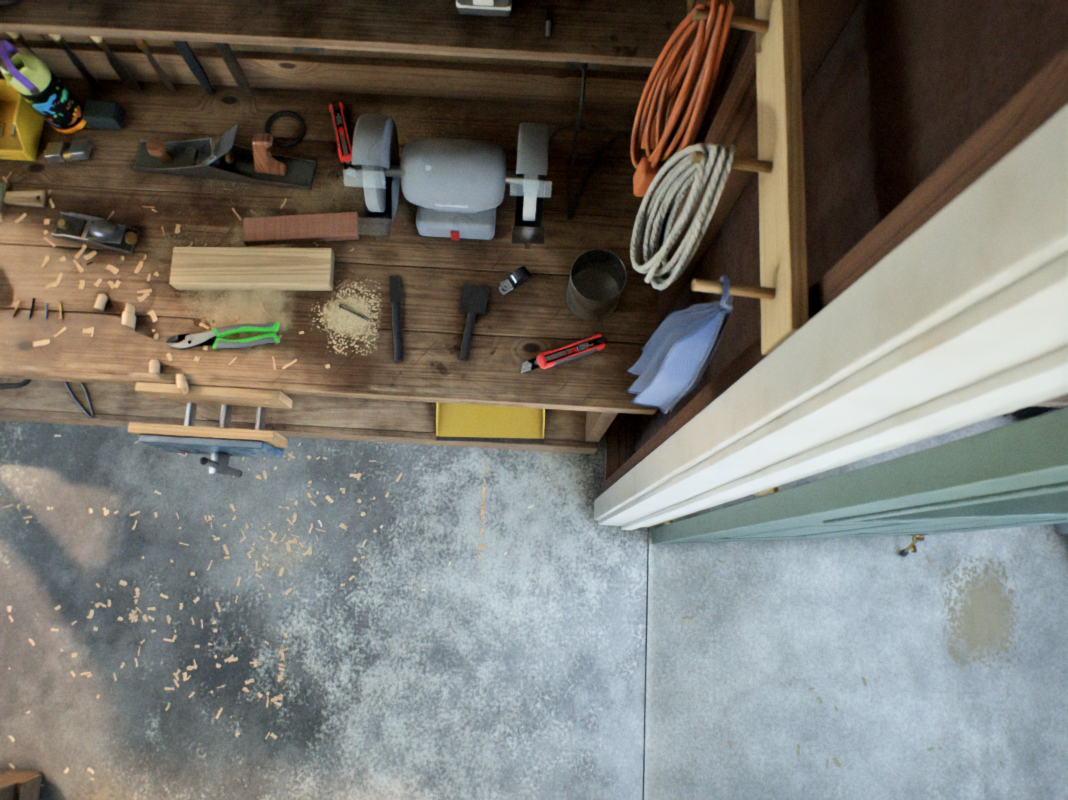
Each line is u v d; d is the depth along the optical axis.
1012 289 0.395
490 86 1.483
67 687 2.133
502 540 2.242
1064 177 0.341
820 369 0.611
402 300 1.432
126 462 2.276
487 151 1.303
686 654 2.178
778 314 0.705
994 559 2.250
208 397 1.406
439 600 2.201
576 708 2.141
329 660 2.160
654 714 2.140
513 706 2.140
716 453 0.967
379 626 2.183
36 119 1.479
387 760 2.104
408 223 1.466
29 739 2.101
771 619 2.202
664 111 0.994
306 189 1.474
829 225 0.895
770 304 0.730
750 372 0.797
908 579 2.233
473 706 2.138
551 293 1.439
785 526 1.389
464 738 2.119
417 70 1.446
